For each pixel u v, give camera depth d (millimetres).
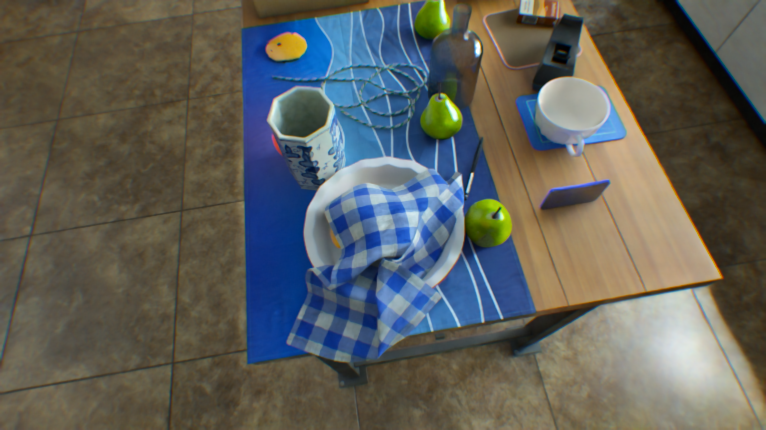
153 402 1437
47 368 1504
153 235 1721
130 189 1826
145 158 1896
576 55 813
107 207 1791
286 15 973
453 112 750
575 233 701
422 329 642
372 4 976
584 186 673
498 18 933
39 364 1512
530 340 1329
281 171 781
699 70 1975
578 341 1462
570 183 743
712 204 1668
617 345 1450
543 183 746
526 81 852
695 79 1952
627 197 726
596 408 1367
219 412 1414
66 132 1985
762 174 1717
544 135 761
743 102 1826
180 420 1409
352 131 815
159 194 1808
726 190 1693
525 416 1366
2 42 2286
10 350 1539
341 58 903
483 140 792
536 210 723
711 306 1494
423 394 1410
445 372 1437
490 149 783
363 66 885
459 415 1377
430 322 646
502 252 691
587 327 1481
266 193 762
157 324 1557
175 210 1769
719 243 1596
